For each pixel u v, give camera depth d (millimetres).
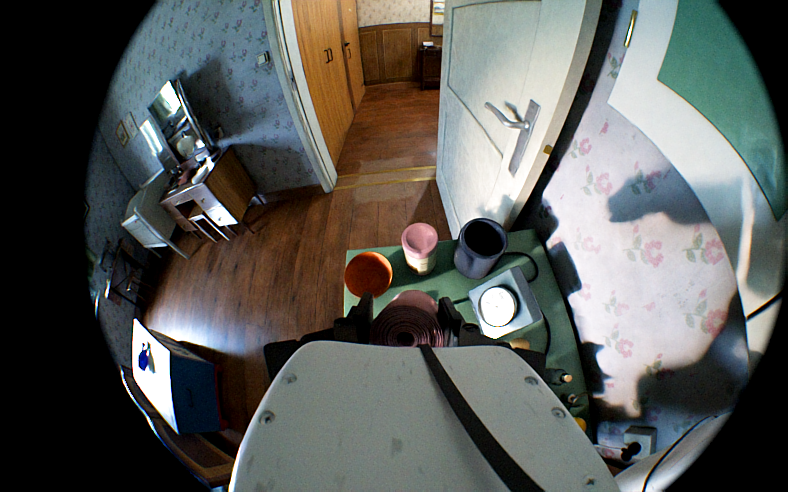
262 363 761
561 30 207
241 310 942
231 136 953
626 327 252
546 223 564
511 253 530
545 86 308
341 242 1373
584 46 197
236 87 704
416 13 2242
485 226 474
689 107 57
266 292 1071
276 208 1533
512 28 347
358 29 2291
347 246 1357
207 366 467
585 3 130
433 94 3146
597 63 252
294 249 1305
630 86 115
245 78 693
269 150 1184
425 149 2072
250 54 590
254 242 1300
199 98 580
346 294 455
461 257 440
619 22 146
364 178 1779
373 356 63
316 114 1344
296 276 1180
